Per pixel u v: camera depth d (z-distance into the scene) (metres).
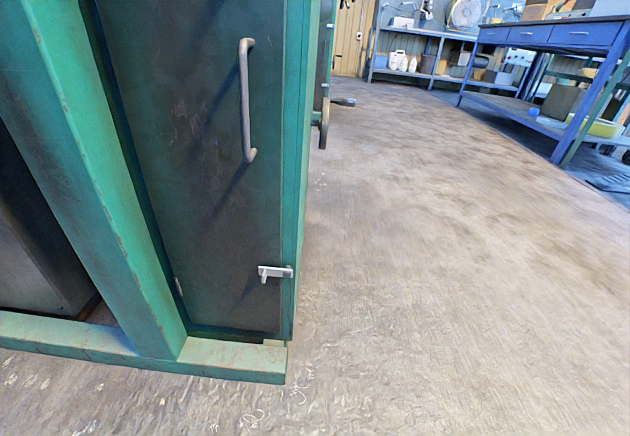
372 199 1.009
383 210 0.951
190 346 0.447
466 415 0.425
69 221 0.259
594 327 0.584
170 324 0.394
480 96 2.501
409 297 0.637
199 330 0.489
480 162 1.451
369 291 0.645
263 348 0.457
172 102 0.250
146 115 0.258
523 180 1.297
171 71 0.234
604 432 0.405
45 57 0.173
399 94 3.146
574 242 0.875
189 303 0.430
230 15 0.208
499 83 3.758
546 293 0.669
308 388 0.452
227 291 0.407
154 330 0.369
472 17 3.325
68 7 0.183
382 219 0.904
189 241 0.352
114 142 0.250
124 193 0.273
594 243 0.879
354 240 0.802
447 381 0.473
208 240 0.349
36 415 0.373
